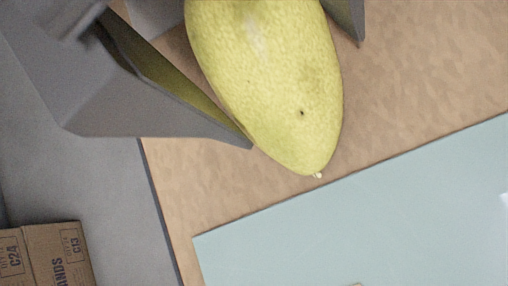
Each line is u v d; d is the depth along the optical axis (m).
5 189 1.463
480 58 0.181
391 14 0.195
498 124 0.172
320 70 0.163
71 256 1.252
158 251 1.227
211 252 0.213
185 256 0.222
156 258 1.227
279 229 0.201
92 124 0.113
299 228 0.198
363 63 0.198
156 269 1.224
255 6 0.153
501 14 0.179
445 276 0.174
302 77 0.160
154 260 1.229
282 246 0.200
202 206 0.221
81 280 1.249
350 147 0.197
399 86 0.191
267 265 0.202
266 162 0.211
